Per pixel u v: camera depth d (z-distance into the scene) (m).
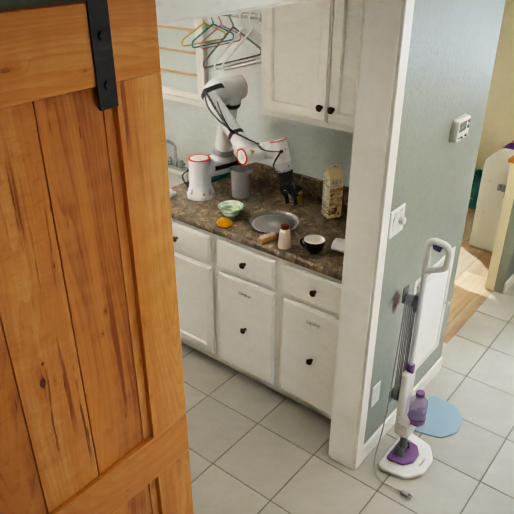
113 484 1.397
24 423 1.151
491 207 4.539
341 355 2.589
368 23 1.952
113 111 1.092
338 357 2.605
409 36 1.939
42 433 1.194
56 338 1.149
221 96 2.956
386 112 2.031
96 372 1.260
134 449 1.432
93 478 1.355
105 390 1.298
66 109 1.015
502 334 3.744
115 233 1.184
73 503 1.310
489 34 2.509
